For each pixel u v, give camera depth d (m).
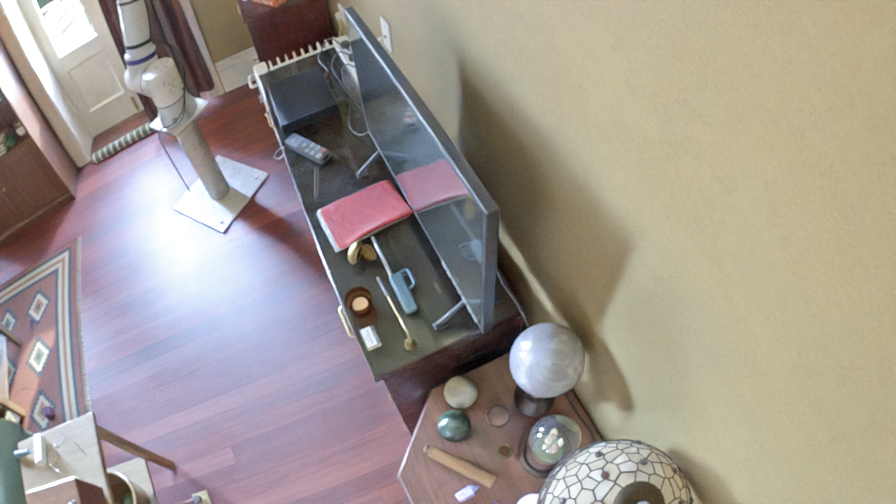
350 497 1.720
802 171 0.404
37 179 2.348
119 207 2.550
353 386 1.965
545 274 1.178
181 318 2.146
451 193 0.916
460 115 1.276
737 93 0.448
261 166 2.634
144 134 2.845
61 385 1.934
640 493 0.703
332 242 1.371
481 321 1.108
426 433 1.239
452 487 1.160
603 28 0.610
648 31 0.533
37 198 2.437
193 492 1.706
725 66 0.446
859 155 0.327
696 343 0.696
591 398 1.198
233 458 1.796
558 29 0.709
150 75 1.797
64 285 2.261
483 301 1.020
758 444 0.605
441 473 1.181
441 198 0.999
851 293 0.384
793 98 0.379
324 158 1.534
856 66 0.291
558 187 0.941
